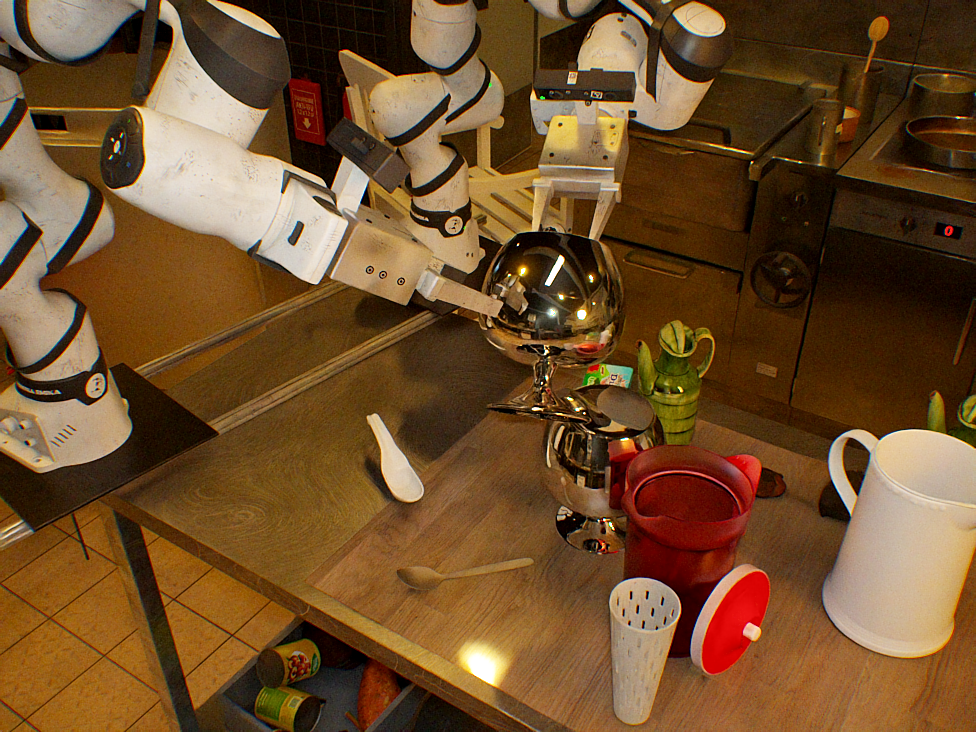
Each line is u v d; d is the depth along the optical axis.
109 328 2.964
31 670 2.195
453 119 1.695
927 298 2.397
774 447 1.444
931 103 2.654
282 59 0.825
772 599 1.187
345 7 3.945
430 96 1.664
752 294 2.696
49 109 2.605
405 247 0.876
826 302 2.557
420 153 1.715
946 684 1.078
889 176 2.348
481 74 1.671
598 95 1.142
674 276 2.740
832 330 2.587
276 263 0.845
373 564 1.241
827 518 1.311
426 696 1.702
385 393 1.572
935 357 2.459
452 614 1.169
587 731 1.029
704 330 1.352
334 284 1.850
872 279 2.454
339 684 1.905
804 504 1.335
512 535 1.286
